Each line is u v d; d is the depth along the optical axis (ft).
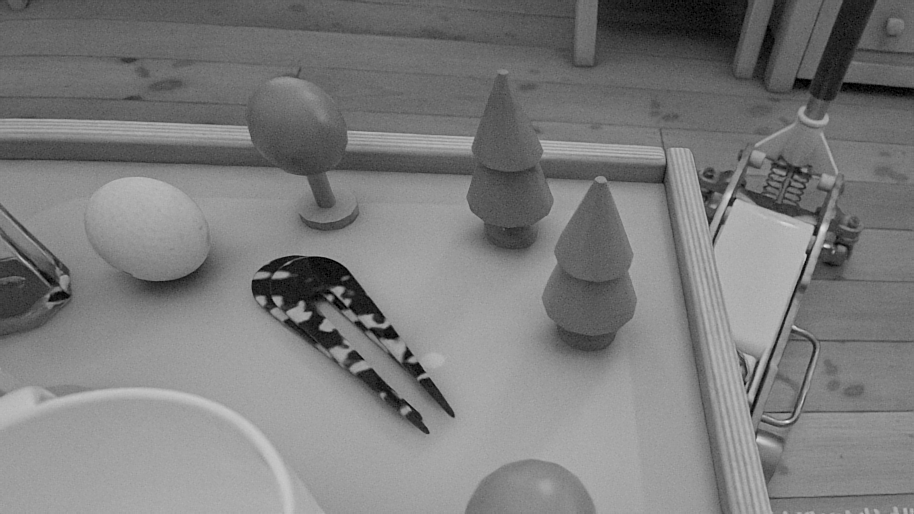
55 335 0.802
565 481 0.564
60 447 0.494
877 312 3.430
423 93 3.968
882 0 4.007
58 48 3.776
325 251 0.935
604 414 0.844
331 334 0.826
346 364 0.805
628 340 0.917
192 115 3.586
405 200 1.014
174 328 0.831
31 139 0.934
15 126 0.933
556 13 4.708
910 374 3.221
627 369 0.889
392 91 3.939
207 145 0.974
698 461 0.824
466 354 0.868
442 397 0.797
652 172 1.098
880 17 4.102
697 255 0.965
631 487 0.792
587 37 4.184
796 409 2.816
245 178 0.996
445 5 4.572
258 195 0.979
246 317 0.854
